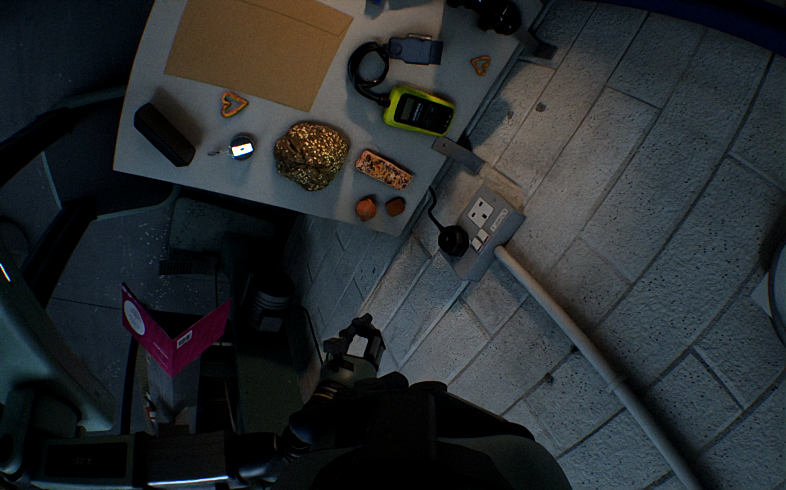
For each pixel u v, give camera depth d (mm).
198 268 1360
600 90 407
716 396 238
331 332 974
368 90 461
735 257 246
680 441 258
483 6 367
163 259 1367
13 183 722
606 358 362
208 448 329
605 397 351
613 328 362
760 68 198
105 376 1604
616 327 359
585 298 401
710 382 249
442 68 478
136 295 1402
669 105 316
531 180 499
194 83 344
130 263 1284
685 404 266
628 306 351
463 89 519
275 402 856
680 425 264
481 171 591
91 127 684
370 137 517
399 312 722
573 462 360
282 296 967
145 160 374
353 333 550
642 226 348
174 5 260
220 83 361
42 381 306
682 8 239
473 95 534
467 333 559
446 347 593
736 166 246
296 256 1347
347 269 950
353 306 889
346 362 457
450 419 108
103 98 655
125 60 764
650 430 276
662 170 328
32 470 213
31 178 774
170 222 1275
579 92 435
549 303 422
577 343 378
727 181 257
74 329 1297
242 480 334
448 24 427
